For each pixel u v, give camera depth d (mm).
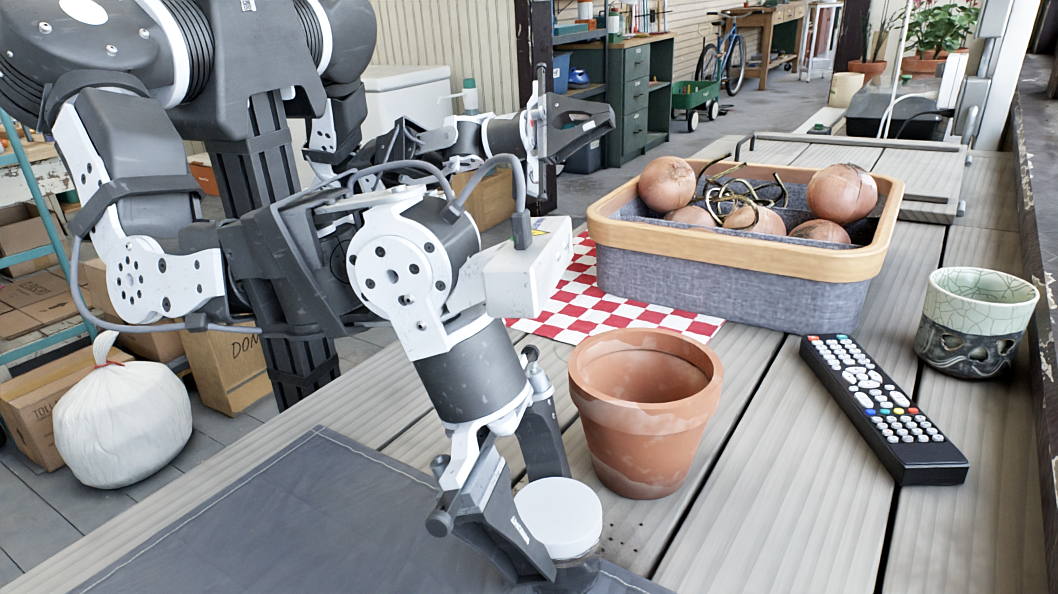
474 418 337
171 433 1814
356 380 619
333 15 694
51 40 447
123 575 418
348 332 352
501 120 757
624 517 439
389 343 2432
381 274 311
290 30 632
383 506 460
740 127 5638
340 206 333
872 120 1606
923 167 1101
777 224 734
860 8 2409
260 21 597
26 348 1924
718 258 648
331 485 484
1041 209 768
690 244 657
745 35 8220
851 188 695
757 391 565
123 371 1748
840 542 410
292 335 370
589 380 475
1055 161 947
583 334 671
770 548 408
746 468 476
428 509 455
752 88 7619
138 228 447
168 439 1806
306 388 762
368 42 761
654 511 442
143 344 2110
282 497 475
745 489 457
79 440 1658
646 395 497
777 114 6074
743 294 658
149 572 419
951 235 865
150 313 410
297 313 364
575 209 3795
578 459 496
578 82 4174
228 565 420
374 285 315
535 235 323
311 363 771
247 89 593
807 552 404
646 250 690
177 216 475
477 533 338
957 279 588
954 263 783
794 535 417
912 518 424
